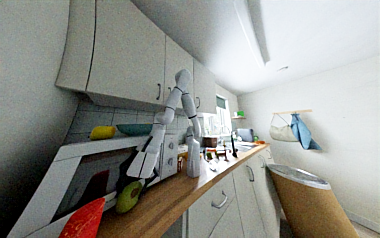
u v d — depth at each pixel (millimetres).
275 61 1505
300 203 1144
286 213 1264
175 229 456
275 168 1350
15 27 294
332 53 1510
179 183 503
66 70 440
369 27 1245
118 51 570
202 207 488
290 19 1008
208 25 958
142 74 633
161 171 524
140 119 841
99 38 531
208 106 1137
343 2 985
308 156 1875
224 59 1373
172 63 840
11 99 299
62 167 339
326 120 1804
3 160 334
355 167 1652
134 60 618
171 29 985
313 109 1894
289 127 2012
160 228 333
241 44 1168
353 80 1740
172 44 884
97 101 606
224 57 1337
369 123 1628
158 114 462
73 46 469
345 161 1691
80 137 624
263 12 920
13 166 370
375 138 1599
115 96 517
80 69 462
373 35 1349
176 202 391
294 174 1247
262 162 1377
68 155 346
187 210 439
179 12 869
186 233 429
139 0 825
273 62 1522
